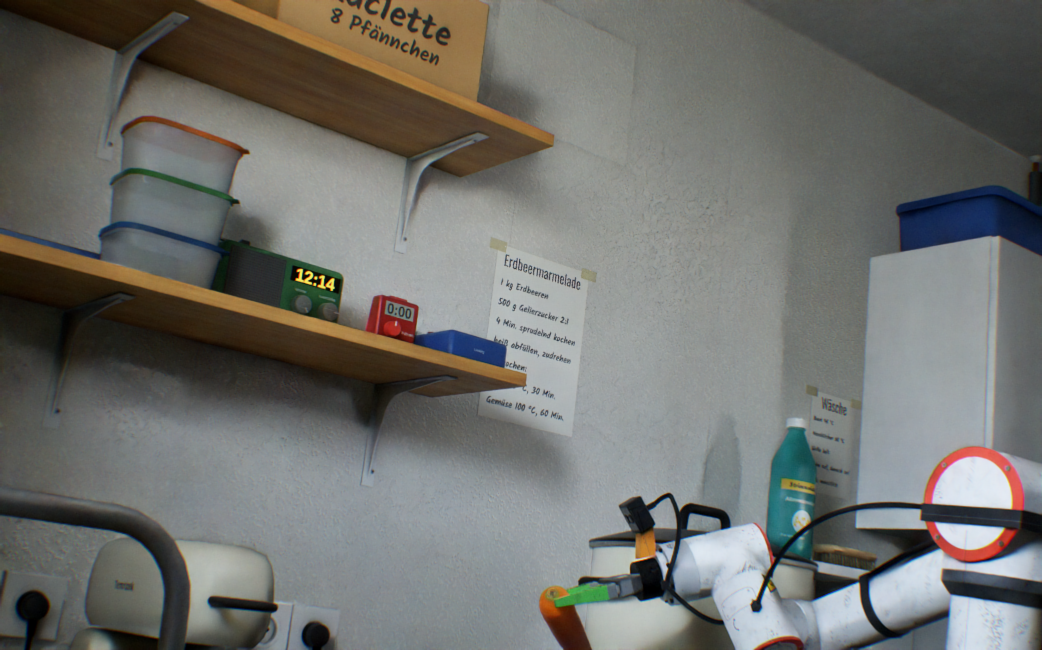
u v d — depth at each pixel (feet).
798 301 9.020
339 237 6.765
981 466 4.356
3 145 5.741
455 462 7.066
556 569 7.421
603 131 8.034
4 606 5.493
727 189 8.689
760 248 8.832
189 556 4.722
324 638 6.321
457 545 7.014
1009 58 9.367
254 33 5.740
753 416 8.602
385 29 6.167
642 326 8.058
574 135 7.879
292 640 6.304
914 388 9.014
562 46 7.898
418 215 7.094
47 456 5.711
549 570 7.389
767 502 8.594
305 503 6.472
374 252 6.890
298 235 6.615
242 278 5.975
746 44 8.977
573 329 7.693
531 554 7.321
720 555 5.484
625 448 7.856
